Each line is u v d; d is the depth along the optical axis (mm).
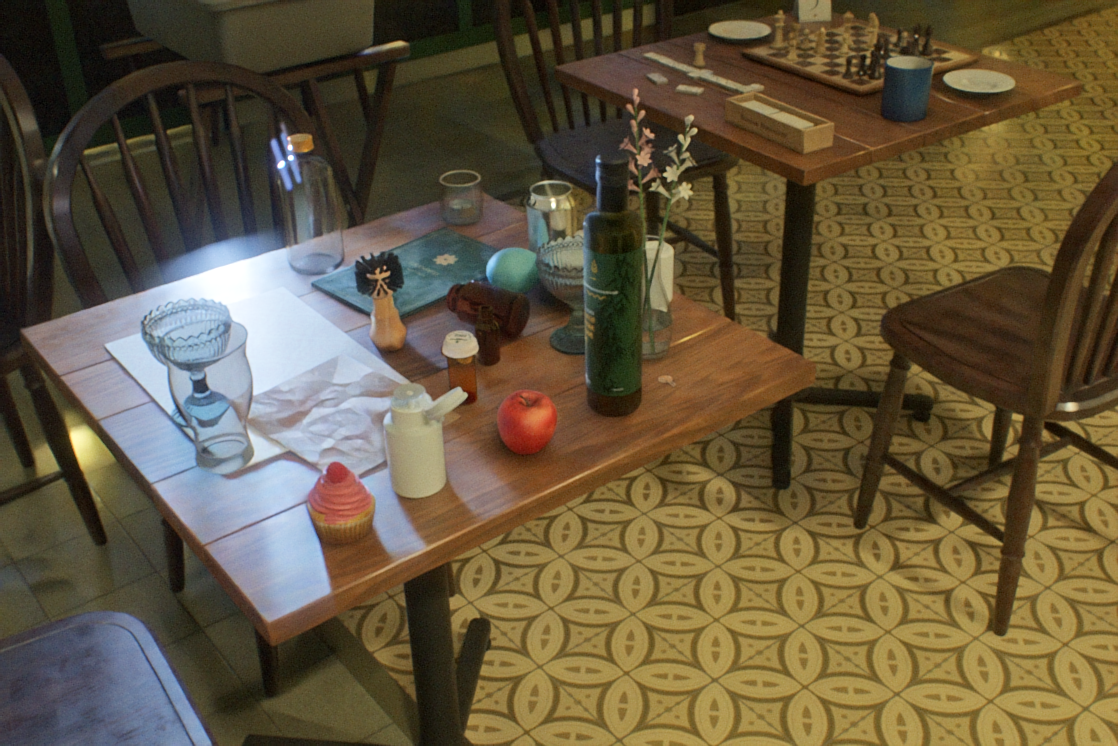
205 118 2341
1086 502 2449
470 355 1373
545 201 1627
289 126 2154
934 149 4097
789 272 2583
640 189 1425
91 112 1916
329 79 4581
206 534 1217
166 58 4191
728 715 1997
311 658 2135
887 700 2016
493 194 3873
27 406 2870
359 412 1394
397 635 2179
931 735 1950
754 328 3091
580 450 1323
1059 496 2469
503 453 1322
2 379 2518
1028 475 2007
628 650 2131
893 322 2169
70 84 4025
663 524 2427
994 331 2128
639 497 2504
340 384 1447
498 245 1771
